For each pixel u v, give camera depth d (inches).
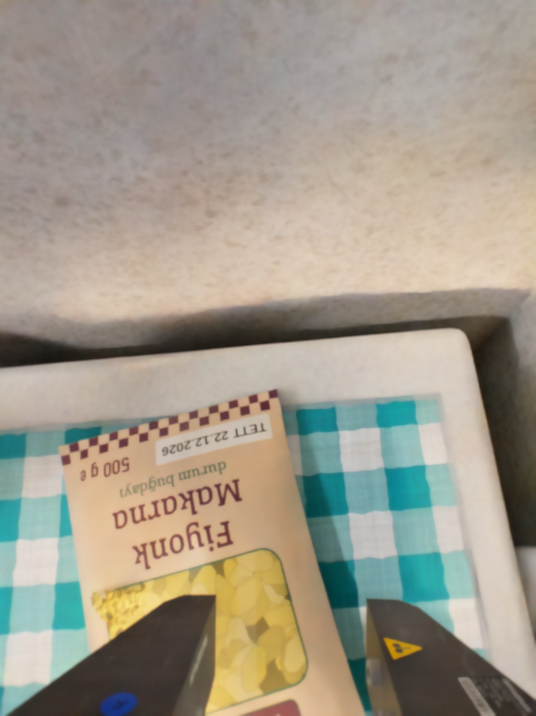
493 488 12.90
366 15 6.87
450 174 10.26
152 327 16.56
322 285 14.63
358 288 15.00
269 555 11.01
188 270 13.19
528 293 16.29
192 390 14.10
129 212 10.64
